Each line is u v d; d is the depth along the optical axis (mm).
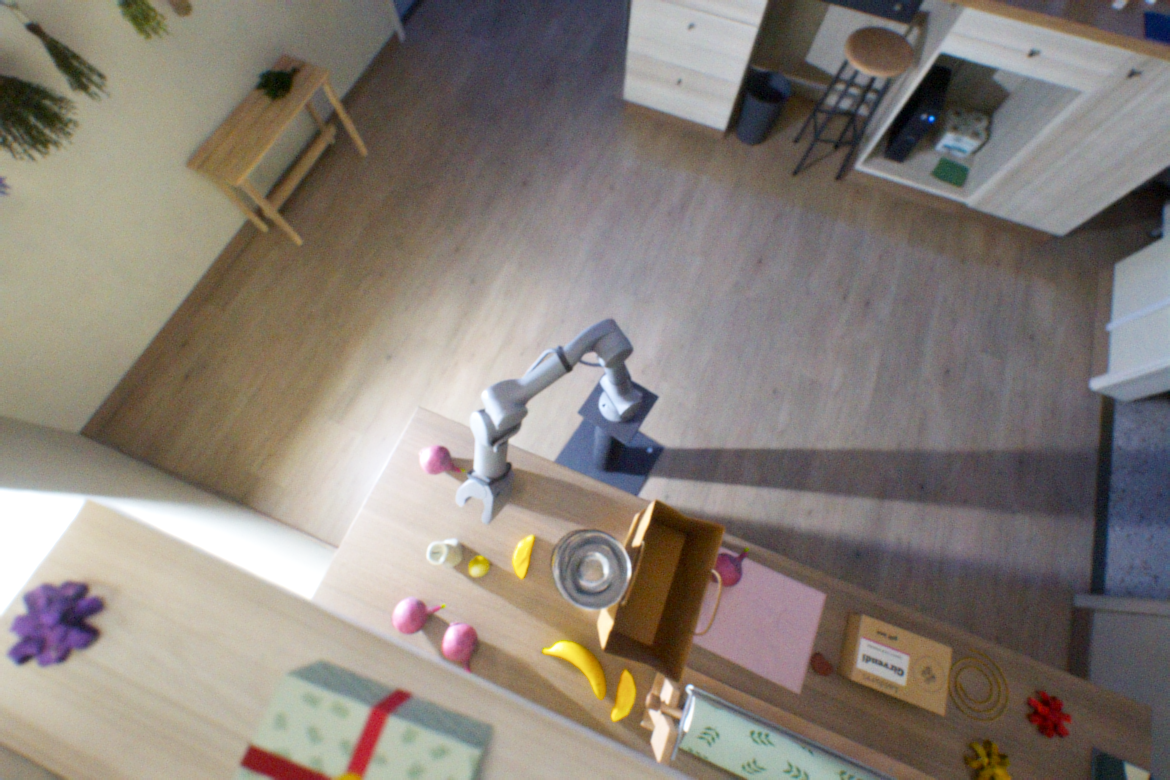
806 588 1052
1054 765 952
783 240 2426
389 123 2644
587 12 2952
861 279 2357
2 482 1086
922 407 2146
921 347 2242
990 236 2449
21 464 1272
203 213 2138
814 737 949
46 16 1470
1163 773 1452
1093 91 1785
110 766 434
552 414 2114
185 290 2191
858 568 1922
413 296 2296
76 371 1900
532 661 1000
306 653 466
